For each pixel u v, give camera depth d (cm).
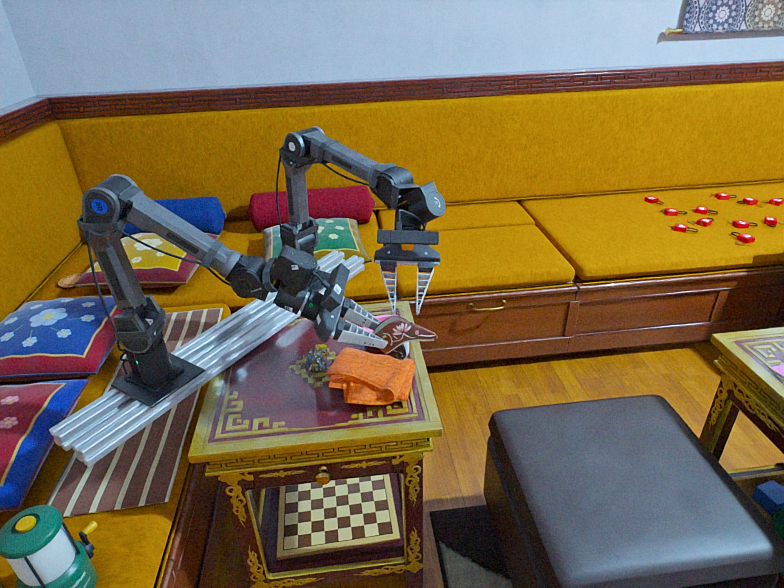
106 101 214.1
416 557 130.8
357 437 103.5
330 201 225.9
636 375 208.9
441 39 225.3
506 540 124.7
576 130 240.6
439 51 227.6
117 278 98.6
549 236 224.4
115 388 111.4
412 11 218.7
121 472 116.8
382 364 117.2
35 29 206.6
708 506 107.8
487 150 240.4
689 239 212.5
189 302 183.8
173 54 216.5
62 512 108.1
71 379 146.4
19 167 184.9
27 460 110.9
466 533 150.2
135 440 125.1
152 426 129.0
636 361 216.5
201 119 219.8
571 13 226.1
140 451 122.0
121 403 109.4
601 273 196.7
